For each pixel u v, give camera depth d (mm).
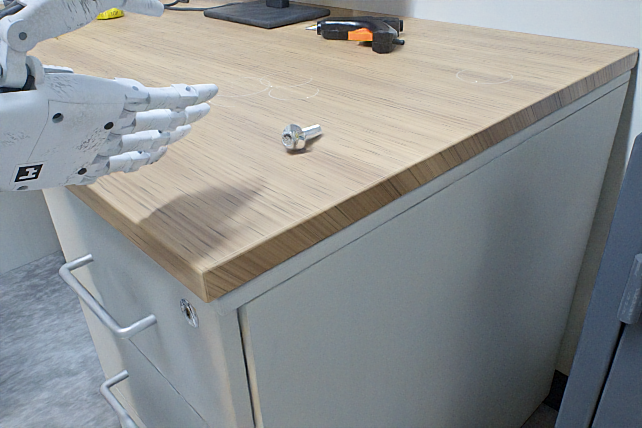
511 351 833
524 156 615
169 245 368
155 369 561
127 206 418
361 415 560
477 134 522
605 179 865
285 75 713
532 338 886
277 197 420
